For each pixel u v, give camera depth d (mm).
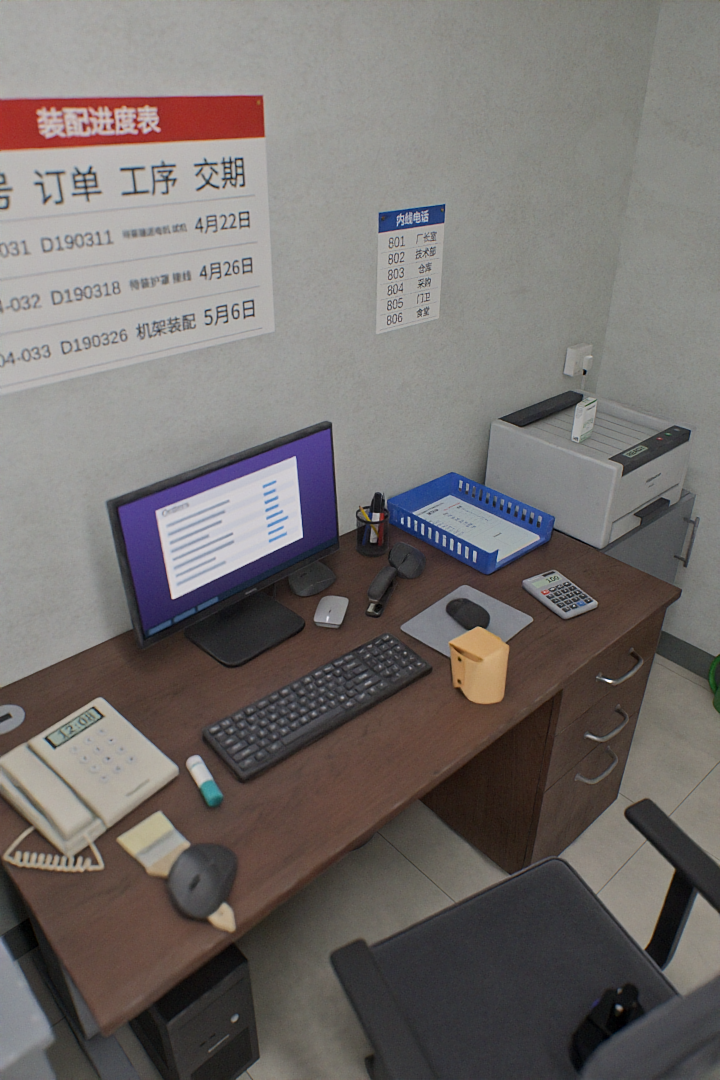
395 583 1762
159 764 1268
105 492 1459
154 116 1249
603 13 1874
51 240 1216
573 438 2060
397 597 1729
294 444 1510
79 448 1389
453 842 2049
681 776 2248
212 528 1428
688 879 1217
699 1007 740
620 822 2107
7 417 1280
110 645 1575
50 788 1177
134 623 1377
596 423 2175
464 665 1413
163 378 1449
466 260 1885
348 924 1847
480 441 2219
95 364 1345
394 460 1994
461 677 1433
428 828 2086
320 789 1263
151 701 1436
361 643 1588
